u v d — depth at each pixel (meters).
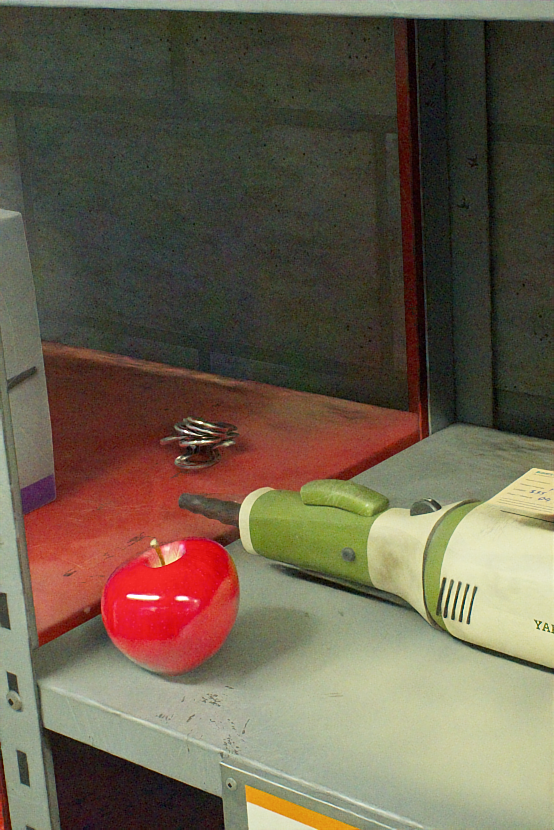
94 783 1.619
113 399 1.422
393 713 0.907
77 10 1.464
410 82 1.220
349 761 0.865
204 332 1.482
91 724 0.945
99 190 1.512
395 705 0.915
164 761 0.914
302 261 1.388
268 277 1.417
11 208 1.594
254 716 0.913
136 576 0.936
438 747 0.872
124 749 0.933
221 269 1.447
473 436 1.288
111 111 1.477
